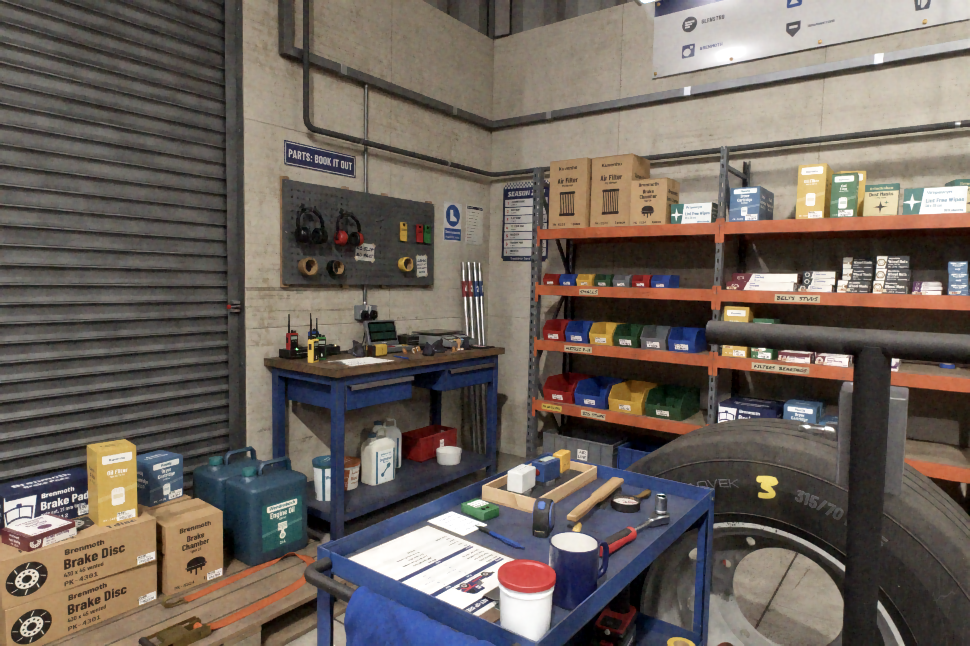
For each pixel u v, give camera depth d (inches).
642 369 160.32
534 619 32.97
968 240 118.61
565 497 56.70
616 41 160.48
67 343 102.04
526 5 178.85
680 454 59.35
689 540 60.51
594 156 165.87
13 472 97.01
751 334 25.83
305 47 127.67
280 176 128.21
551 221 155.47
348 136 137.95
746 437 56.15
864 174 123.52
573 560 36.84
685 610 69.18
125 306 108.96
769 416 124.39
